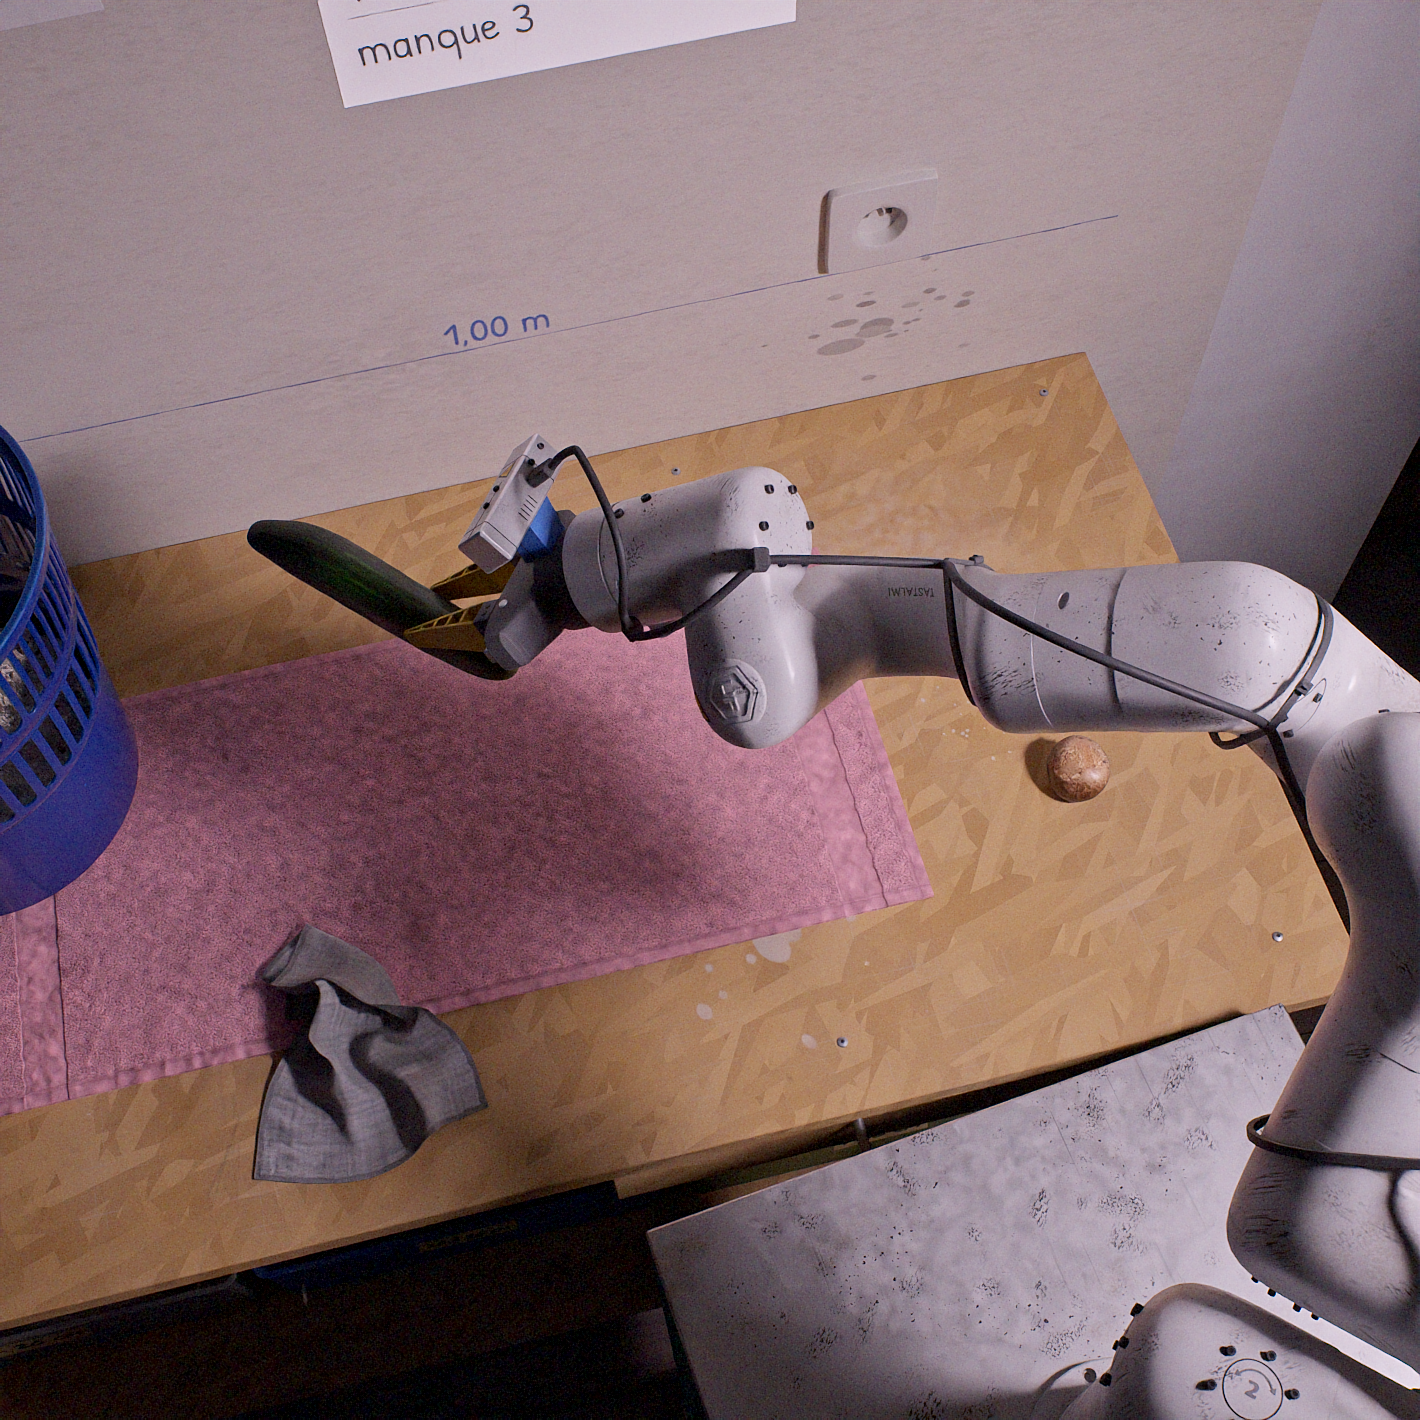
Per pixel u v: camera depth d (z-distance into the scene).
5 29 1.044
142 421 1.357
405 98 1.156
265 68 1.111
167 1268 1.201
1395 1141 0.787
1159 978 1.275
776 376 1.489
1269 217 1.462
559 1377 1.956
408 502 1.501
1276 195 1.440
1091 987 1.274
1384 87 1.362
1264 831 1.328
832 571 1.059
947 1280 1.144
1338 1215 0.794
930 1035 1.261
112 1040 1.275
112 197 1.169
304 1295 1.813
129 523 1.456
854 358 1.493
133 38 1.071
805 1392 1.114
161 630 1.448
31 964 1.306
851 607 1.037
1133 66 1.282
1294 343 1.623
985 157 1.326
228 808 1.362
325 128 1.162
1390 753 0.777
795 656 0.980
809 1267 1.151
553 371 1.418
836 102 1.245
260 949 1.305
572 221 1.284
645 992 1.284
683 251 1.336
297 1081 1.259
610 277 1.342
